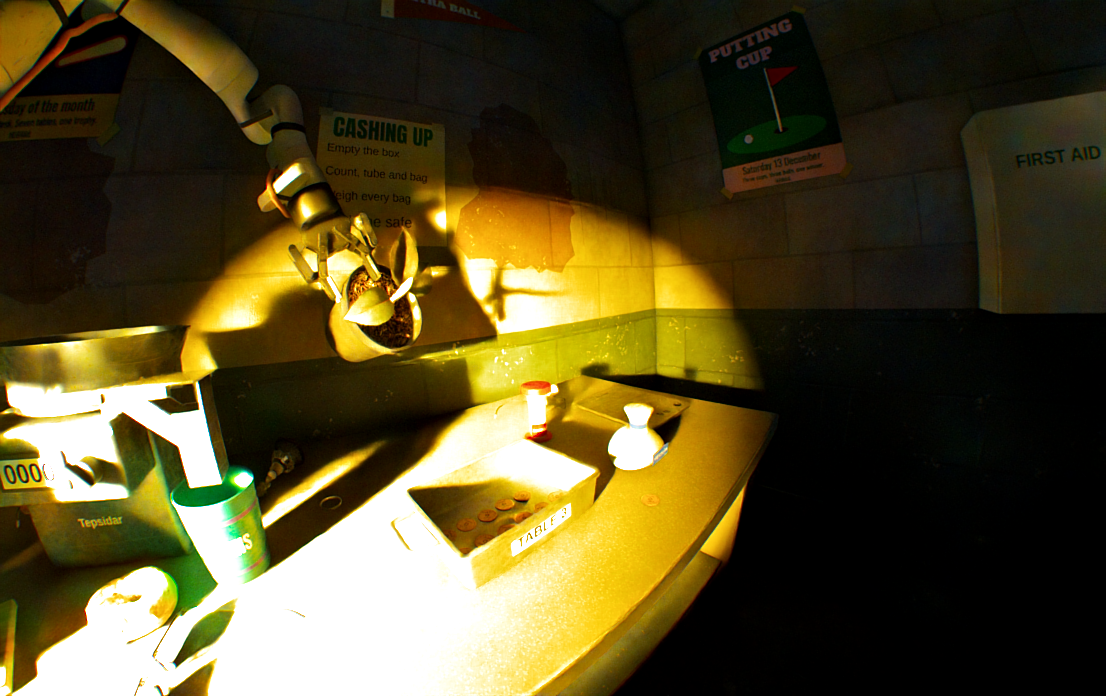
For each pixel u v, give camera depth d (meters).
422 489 0.342
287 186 0.348
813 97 0.675
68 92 0.219
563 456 0.400
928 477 0.436
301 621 0.169
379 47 0.615
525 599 0.222
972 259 0.379
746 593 0.748
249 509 0.217
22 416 0.094
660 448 0.410
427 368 0.696
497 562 0.250
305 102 0.528
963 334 0.401
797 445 0.785
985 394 0.341
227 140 0.440
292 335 0.528
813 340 0.763
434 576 0.249
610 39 1.180
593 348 1.024
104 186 0.296
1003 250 0.270
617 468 0.441
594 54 1.098
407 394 0.666
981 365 0.357
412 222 0.681
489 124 0.803
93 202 0.284
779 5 0.674
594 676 0.344
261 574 0.207
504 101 0.833
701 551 0.600
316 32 0.523
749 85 0.836
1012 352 0.291
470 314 0.765
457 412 0.724
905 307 0.535
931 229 0.464
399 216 0.663
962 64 0.307
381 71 0.624
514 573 0.256
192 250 0.412
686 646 0.563
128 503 0.164
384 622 0.188
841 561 0.590
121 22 0.258
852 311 0.663
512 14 0.856
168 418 0.182
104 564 0.128
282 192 0.352
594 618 0.195
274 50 0.473
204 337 0.424
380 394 0.630
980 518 0.289
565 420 0.647
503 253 0.824
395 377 0.652
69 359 0.122
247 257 0.478
